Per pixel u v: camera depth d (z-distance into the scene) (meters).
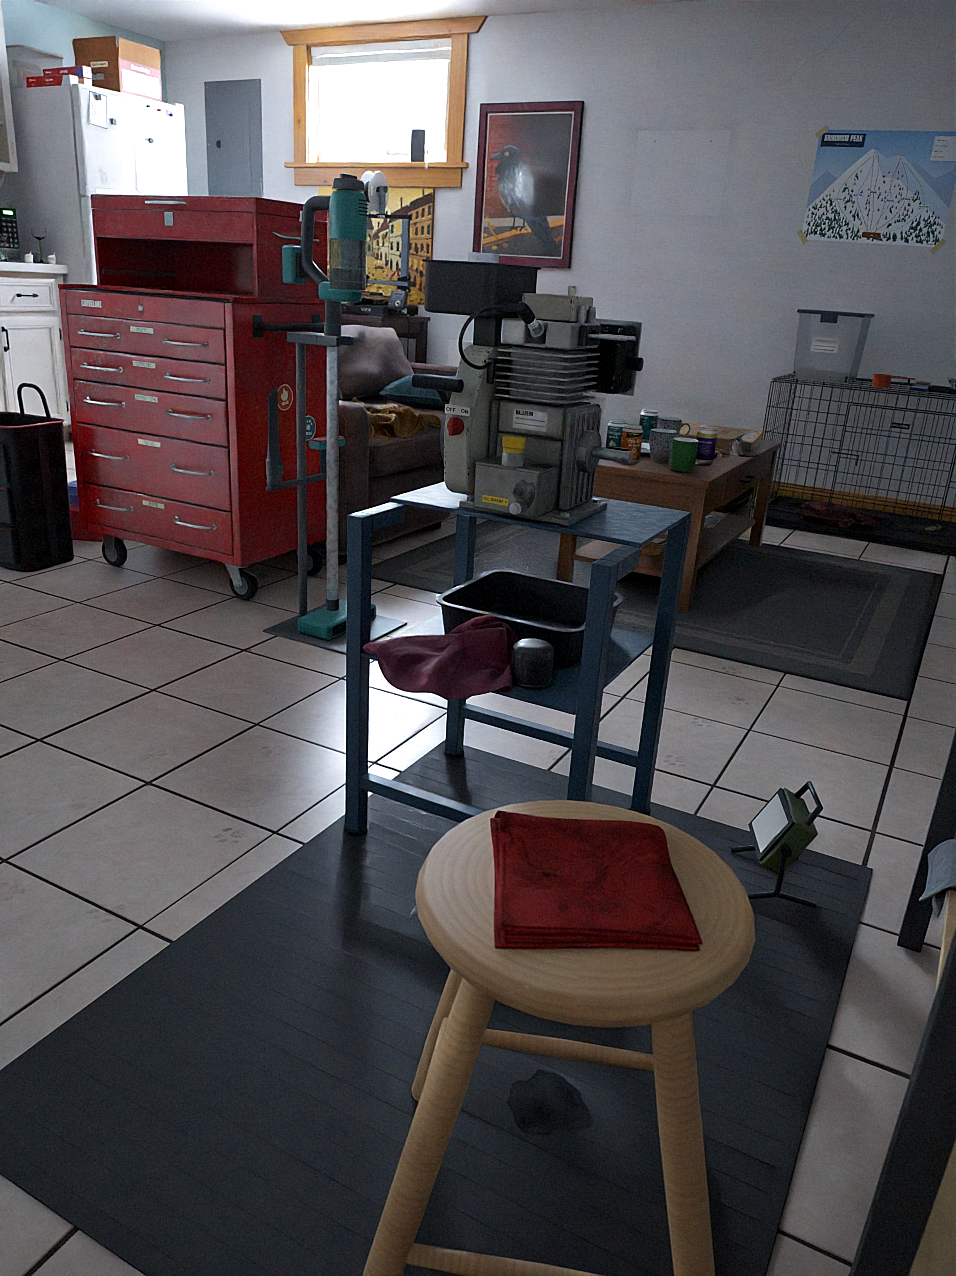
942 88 3.958
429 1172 0.804
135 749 1.960
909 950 1.493
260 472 2.734
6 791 1.777
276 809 1.775
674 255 4.681
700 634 2.811
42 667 2.322
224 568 3.161
